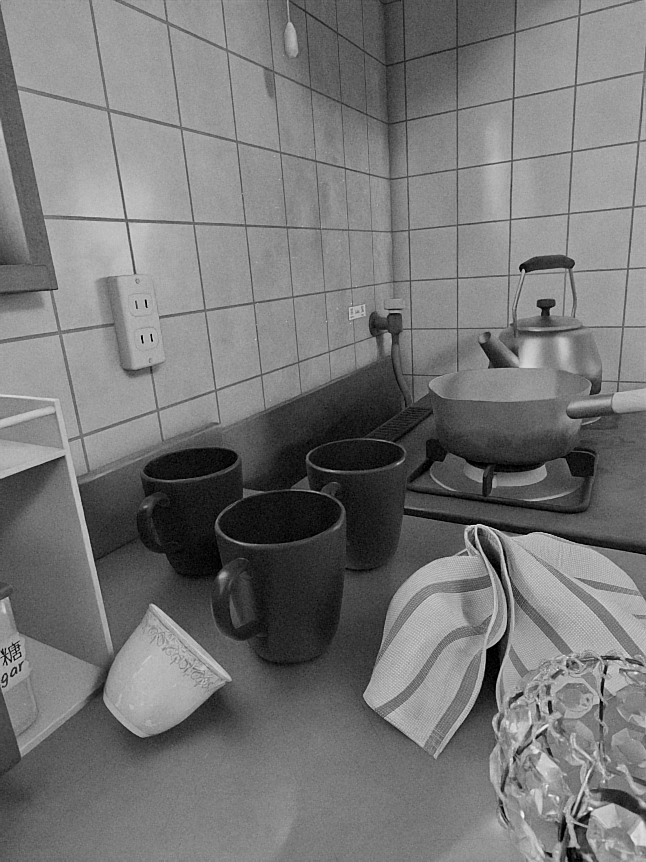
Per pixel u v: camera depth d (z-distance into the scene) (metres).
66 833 0.273
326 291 0.920
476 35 0.962
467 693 0.328
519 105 0.961
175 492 0.455
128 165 0.553
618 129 0.902
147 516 0.437
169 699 0.306
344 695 0.347
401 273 1.150
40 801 0.291
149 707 0.303
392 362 1.092
